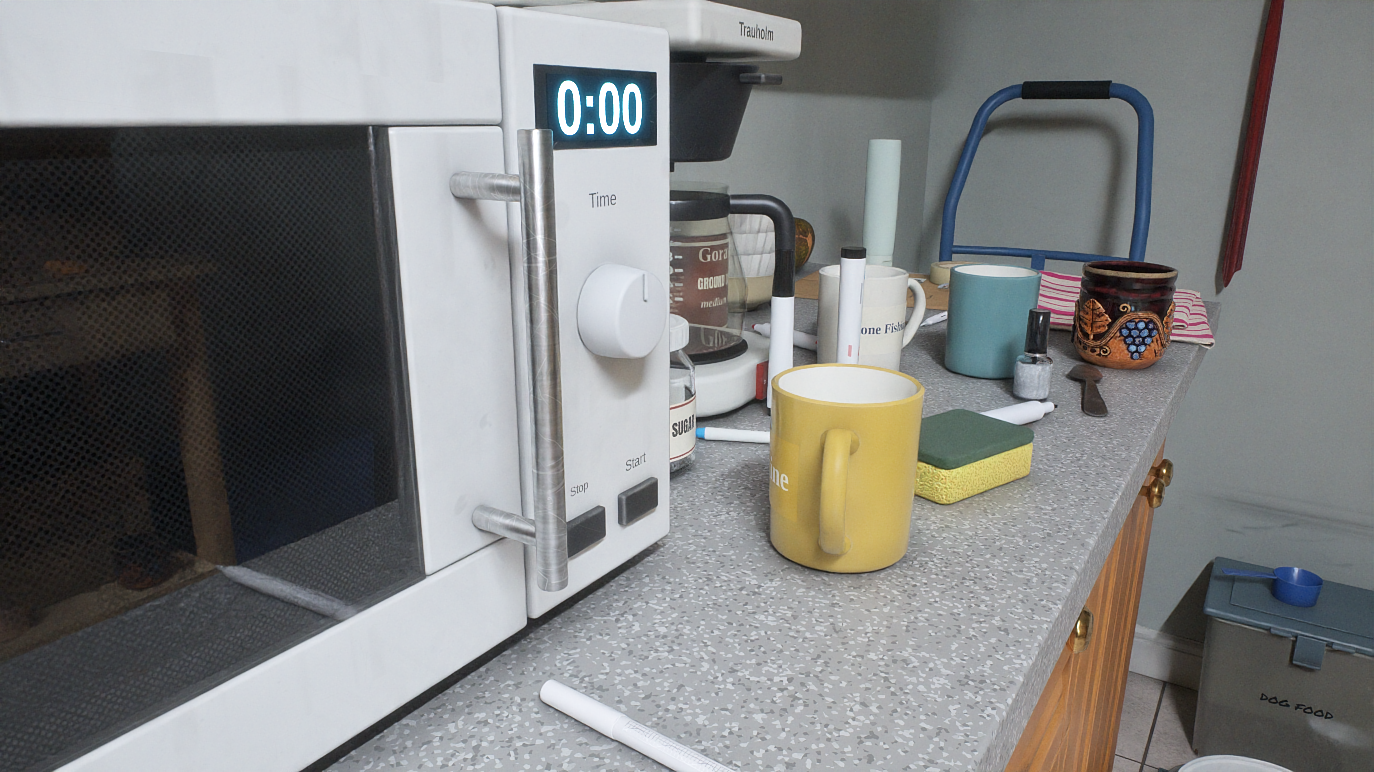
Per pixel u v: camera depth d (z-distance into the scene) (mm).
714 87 699
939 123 1967
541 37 364
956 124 1948
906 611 460
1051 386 844
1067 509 581
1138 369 903
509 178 323
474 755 355
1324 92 1602
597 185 408
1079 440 704
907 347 982
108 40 236
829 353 860
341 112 295
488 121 349
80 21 230
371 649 342
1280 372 1737
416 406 342
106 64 236
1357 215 1618
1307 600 1636
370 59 301
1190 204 1751
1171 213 1772
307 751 325
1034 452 679
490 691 395
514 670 410
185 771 287
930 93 1949
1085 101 1806
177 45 250
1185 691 1940
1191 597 1918
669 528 507
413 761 352
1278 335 1724
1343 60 1578
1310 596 1633
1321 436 1725
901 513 495
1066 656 809
